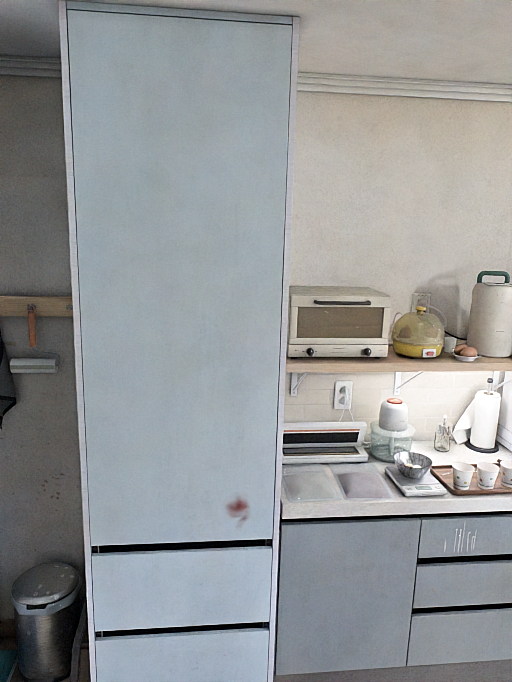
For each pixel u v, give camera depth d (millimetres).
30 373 2090
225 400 1590
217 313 1530
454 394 2307
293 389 2207
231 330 1546
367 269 2145
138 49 1360
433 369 1858
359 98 1998
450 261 2175
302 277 2123
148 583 1696
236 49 1385
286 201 1483
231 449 1627
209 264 1498
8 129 1893
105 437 1575
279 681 2005
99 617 1704
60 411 2136
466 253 2175
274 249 1508
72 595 2086
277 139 1444
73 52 1345
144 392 1558
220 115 1415
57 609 2042
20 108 1882
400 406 2089
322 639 1934
